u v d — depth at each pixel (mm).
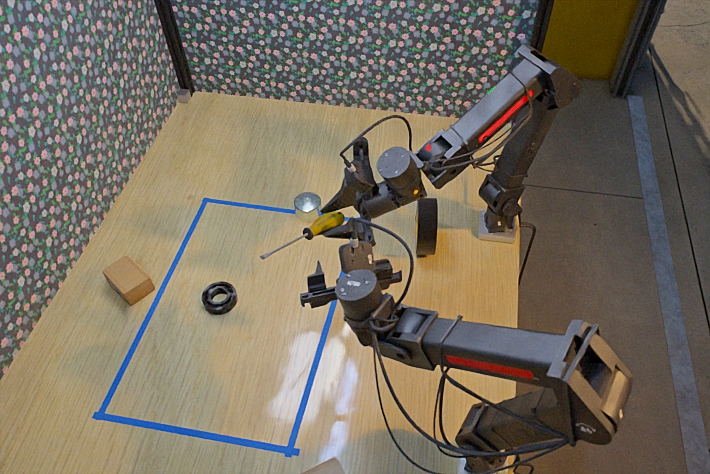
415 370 1126
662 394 1875
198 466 1019
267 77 1638
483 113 1031
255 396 1100
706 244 2268
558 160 2589
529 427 778
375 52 1511
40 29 1117
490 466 918
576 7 2715
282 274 1283
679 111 2789
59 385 1126
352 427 1057
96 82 1306
